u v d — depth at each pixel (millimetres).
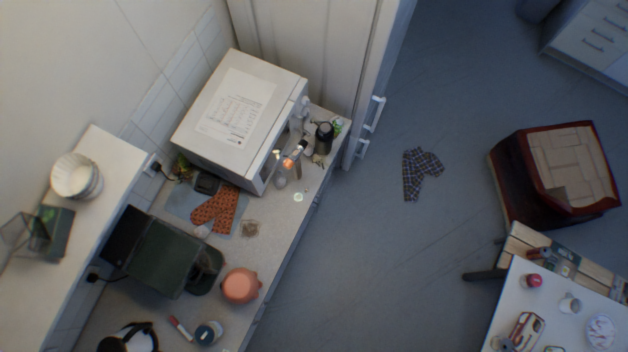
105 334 1376
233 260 1483
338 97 1650
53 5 721
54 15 736
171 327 1396
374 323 2264
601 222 2482
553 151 2146
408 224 2459
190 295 1437
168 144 1476
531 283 1537
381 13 1067
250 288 1248
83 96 937
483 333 2249
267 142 1353
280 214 1545
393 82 2785
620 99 2810
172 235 1156
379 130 2661
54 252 847
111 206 935
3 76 678
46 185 932
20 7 645
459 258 2395
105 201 938
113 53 974
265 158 1358
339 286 2331
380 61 1284
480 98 2763
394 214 2478
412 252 2403
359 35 1204
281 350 2205
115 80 1032
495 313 1594
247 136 1355
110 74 1001
